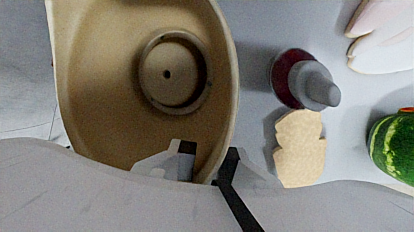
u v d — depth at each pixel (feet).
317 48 0.388
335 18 0.329
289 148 0.492
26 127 1.103
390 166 0.333
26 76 0.701
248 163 0.263
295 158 0.493
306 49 0.407
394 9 0.287
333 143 0.453
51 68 0.745
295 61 0.302
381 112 0.361
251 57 0.478
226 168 0.277
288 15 0.387
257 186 0.202
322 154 0.453
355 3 0.312
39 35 0.568
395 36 0.296
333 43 0.353
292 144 0.484
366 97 0.361
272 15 0.409
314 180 0.487
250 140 0.561
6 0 0.475
